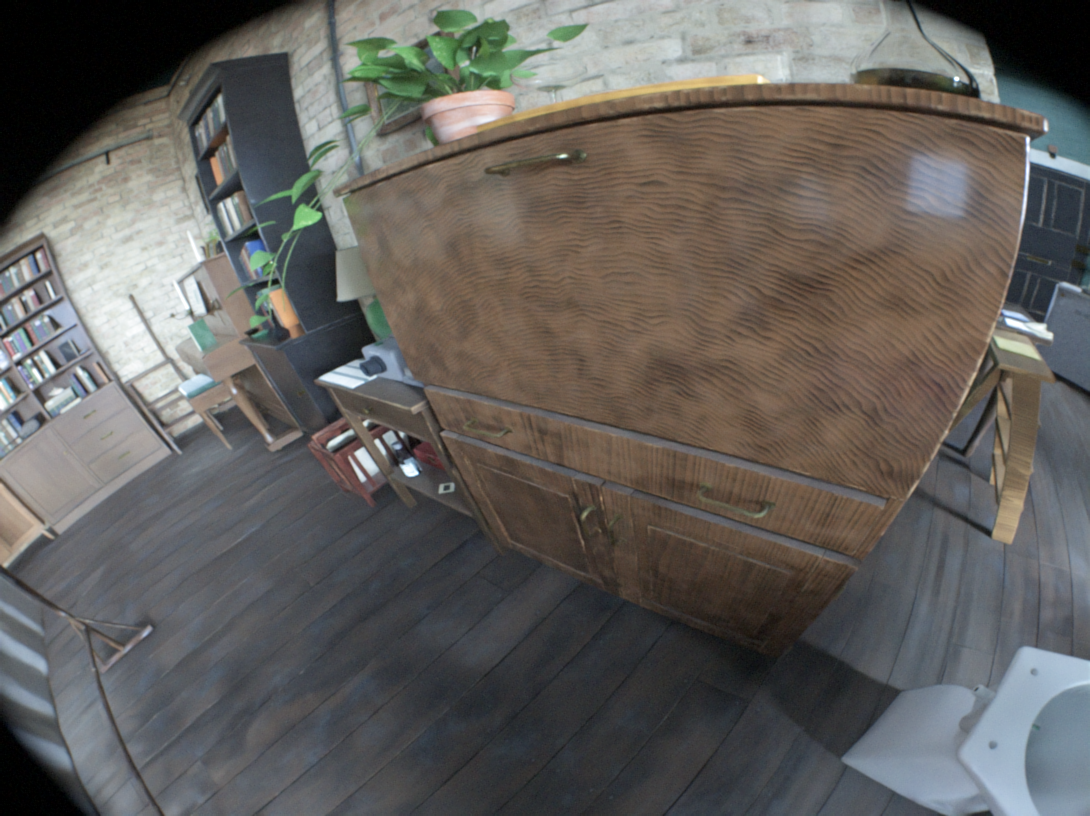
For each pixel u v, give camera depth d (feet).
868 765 2.102
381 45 0.891
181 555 4.764
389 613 3.935
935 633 3.113
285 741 2.662
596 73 1.647
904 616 3.335
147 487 6.496
